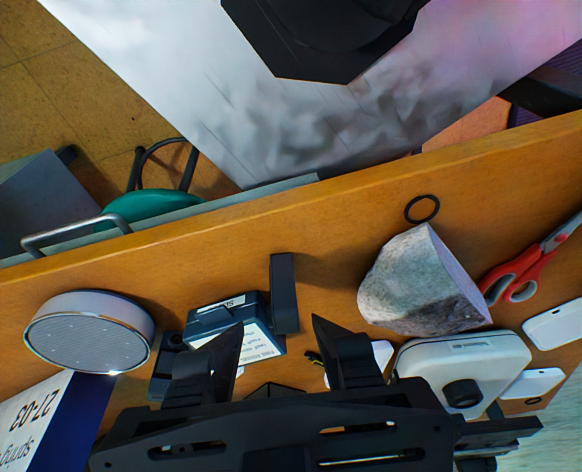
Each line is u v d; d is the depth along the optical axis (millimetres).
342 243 296
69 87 857
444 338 402
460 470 412
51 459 328
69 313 281
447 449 126
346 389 143
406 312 287
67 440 348
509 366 400
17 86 846
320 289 339
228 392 187
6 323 336
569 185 272
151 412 139
